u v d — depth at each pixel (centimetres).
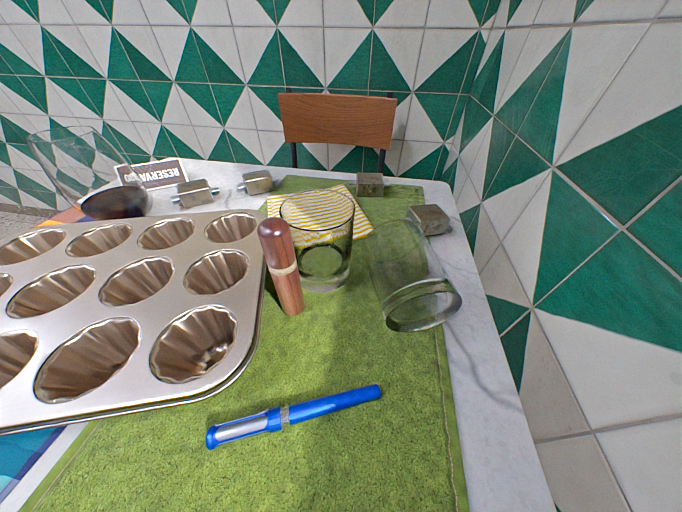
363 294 27.3
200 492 15.5
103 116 100.6
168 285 21.7
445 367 21.4
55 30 80.8
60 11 76.7
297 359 21.8
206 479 15.9
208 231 28.2
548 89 36.3
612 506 20.5
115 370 20.6
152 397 15.0
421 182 48.8
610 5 27.4
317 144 92.5
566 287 28.3
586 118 28.8
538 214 34.8
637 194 21.9
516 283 37.7
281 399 19.4
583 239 26.9
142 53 81.0
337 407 18.2
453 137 82.0
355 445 17.3
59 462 16.5
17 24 81.7
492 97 55.8
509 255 40.6
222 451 17.0
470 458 17.1
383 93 76.6
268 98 83.9
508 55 50.7
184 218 29.8
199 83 84.6
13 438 17.7
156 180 45.4
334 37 69.0
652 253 20.2
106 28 77.7
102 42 80.8
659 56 21.6
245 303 20.2
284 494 15.5
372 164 94.2
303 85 79.1
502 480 16.3
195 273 23.7
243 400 19.4
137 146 108.3
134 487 15.6
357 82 75.8
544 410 29.0
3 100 103.9
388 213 39.6
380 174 43.9
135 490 15.5
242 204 42.0
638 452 19.3
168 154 108.3
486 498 15.7
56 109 102.3
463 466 16.8
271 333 23.7
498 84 53.6
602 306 23.7
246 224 31.3
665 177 19.9
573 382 25.7
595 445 22.6
